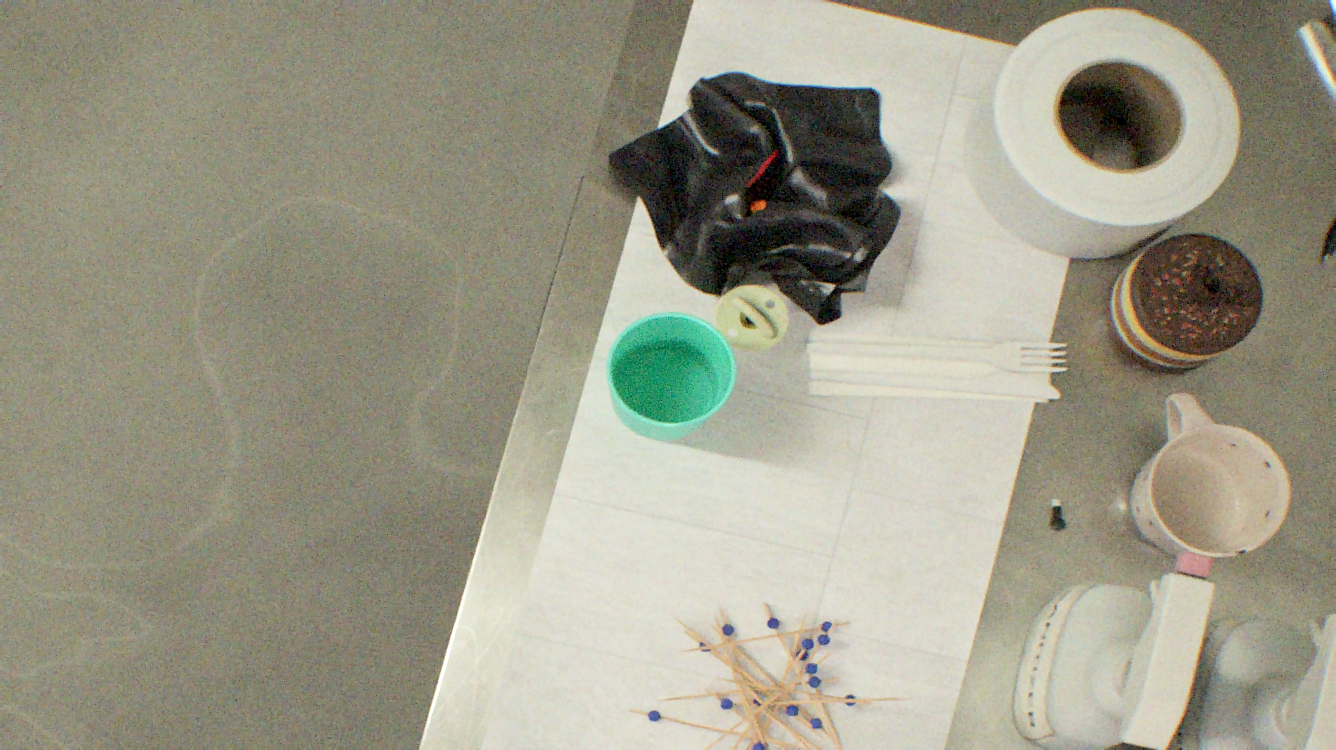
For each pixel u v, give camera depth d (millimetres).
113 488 2419
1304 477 1511
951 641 1502
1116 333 1504
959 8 1538
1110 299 1505
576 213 1527
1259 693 1319
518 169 2445
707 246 1478
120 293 2436
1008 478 1511
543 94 2451
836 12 1536
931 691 1500
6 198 2445
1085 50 1426
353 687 2402
